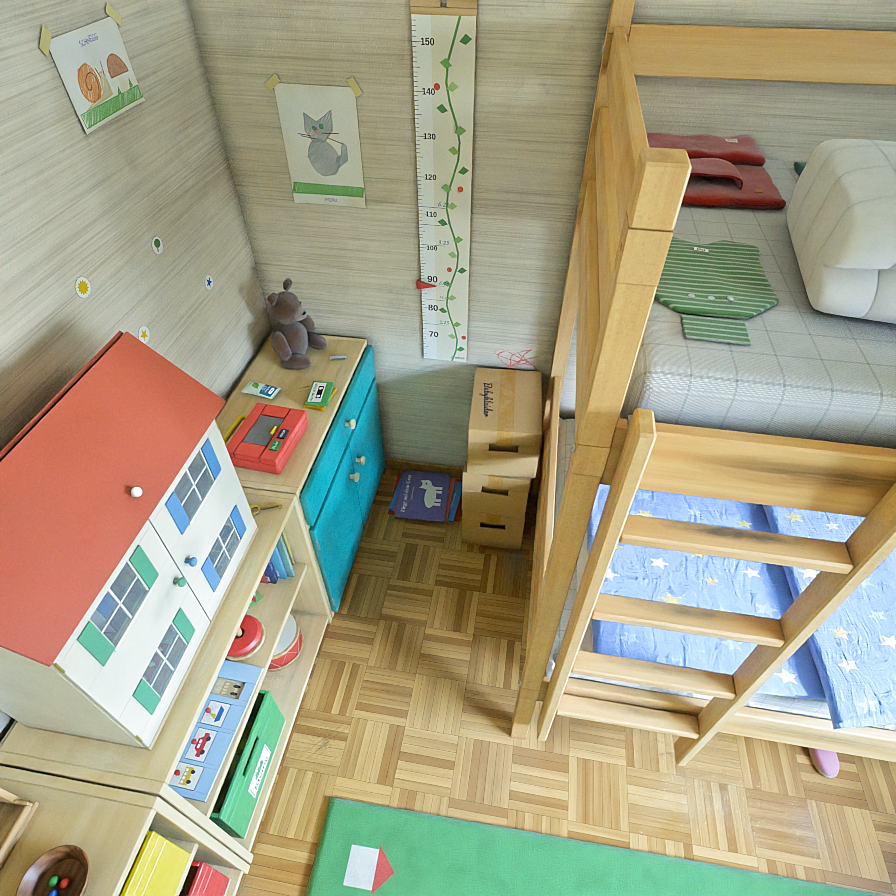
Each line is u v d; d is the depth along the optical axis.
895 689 1.282
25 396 1.046
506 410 1.792
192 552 1.114
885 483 0.790
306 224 1.712
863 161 0.869
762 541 0.875
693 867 1.470
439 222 1.630
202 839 1.194
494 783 1.610
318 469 1.568
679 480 0.850
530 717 1.560
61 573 0.806
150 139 1.291
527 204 1.563
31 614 0.763
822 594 0.922
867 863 1.487
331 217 1.683
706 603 1.461
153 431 0.988
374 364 2.020
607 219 0.917
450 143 1.478
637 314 0.659
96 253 1.173
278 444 1.515
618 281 0.635
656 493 1.711
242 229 1.733
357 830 1.523
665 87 1.326
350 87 1.431
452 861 1.478
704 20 1.231
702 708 1.375
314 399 1.700
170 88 1.338
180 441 1.016
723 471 0.823
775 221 1.103
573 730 1.707
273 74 1.441
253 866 1.478
